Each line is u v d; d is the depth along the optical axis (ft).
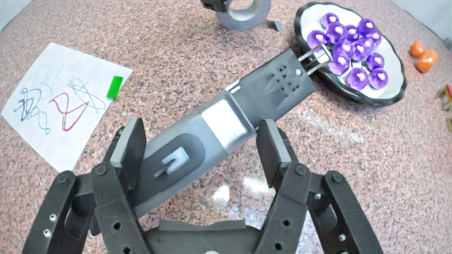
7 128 0.801
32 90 0.921
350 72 0.991
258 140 0.407
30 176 0.722
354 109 1.023
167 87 0.983
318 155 0.897
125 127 0.319
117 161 0.258
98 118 0.887
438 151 0.966
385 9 1.670
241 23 1.137
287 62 0.433
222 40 1.142
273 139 0.333
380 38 1.085
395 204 0.810
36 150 0.780
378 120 1.011
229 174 0.835
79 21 1.190
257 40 1.165
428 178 0.878
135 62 1.038
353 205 0.229
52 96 0.915
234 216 0.767
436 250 0.683
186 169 0.351
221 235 0.195
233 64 1.071
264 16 1.103
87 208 0.235
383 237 0.739
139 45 1.092
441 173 0.898
